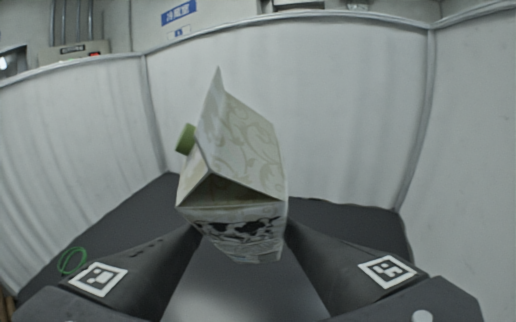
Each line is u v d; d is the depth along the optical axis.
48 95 0.420
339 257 0.069
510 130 0.108
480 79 0.187
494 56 0.114
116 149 0.835
